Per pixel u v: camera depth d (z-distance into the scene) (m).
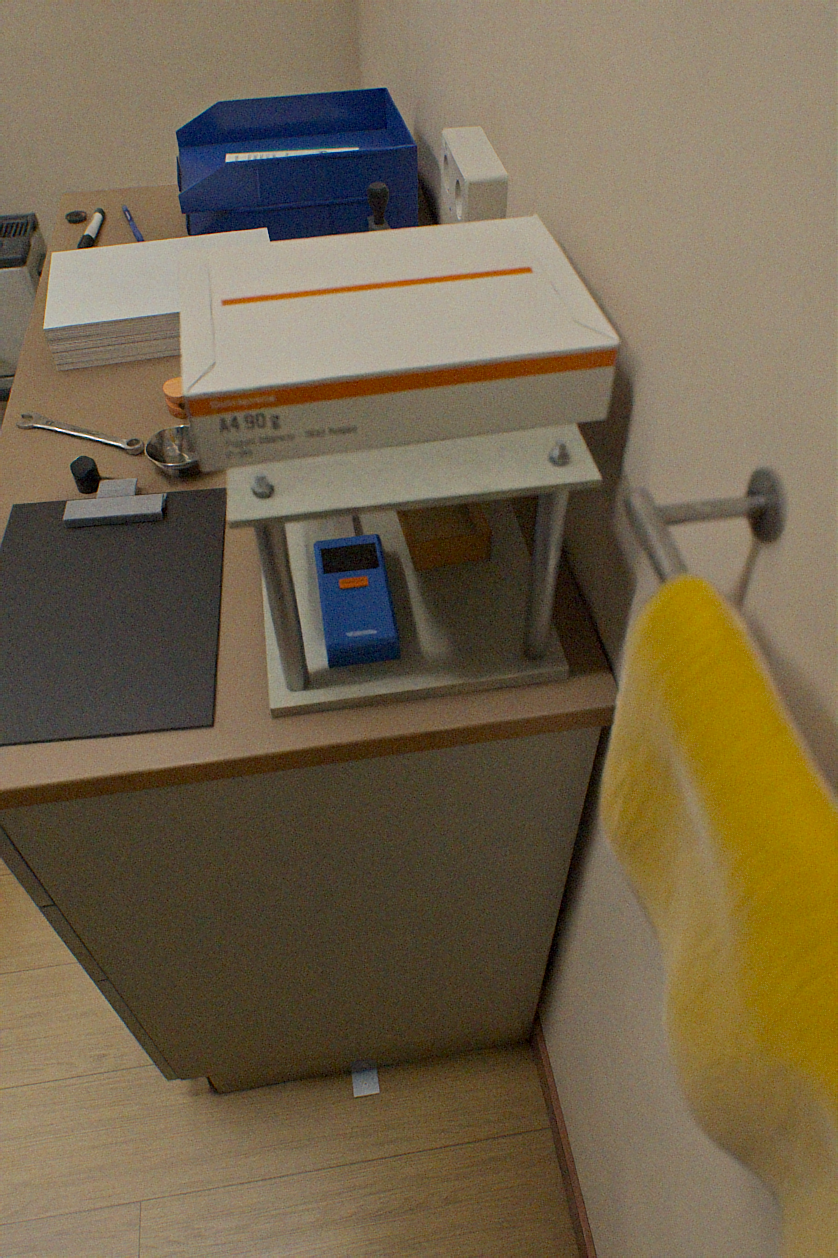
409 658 0.798
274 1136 1.365
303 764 0.769
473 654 0.800
